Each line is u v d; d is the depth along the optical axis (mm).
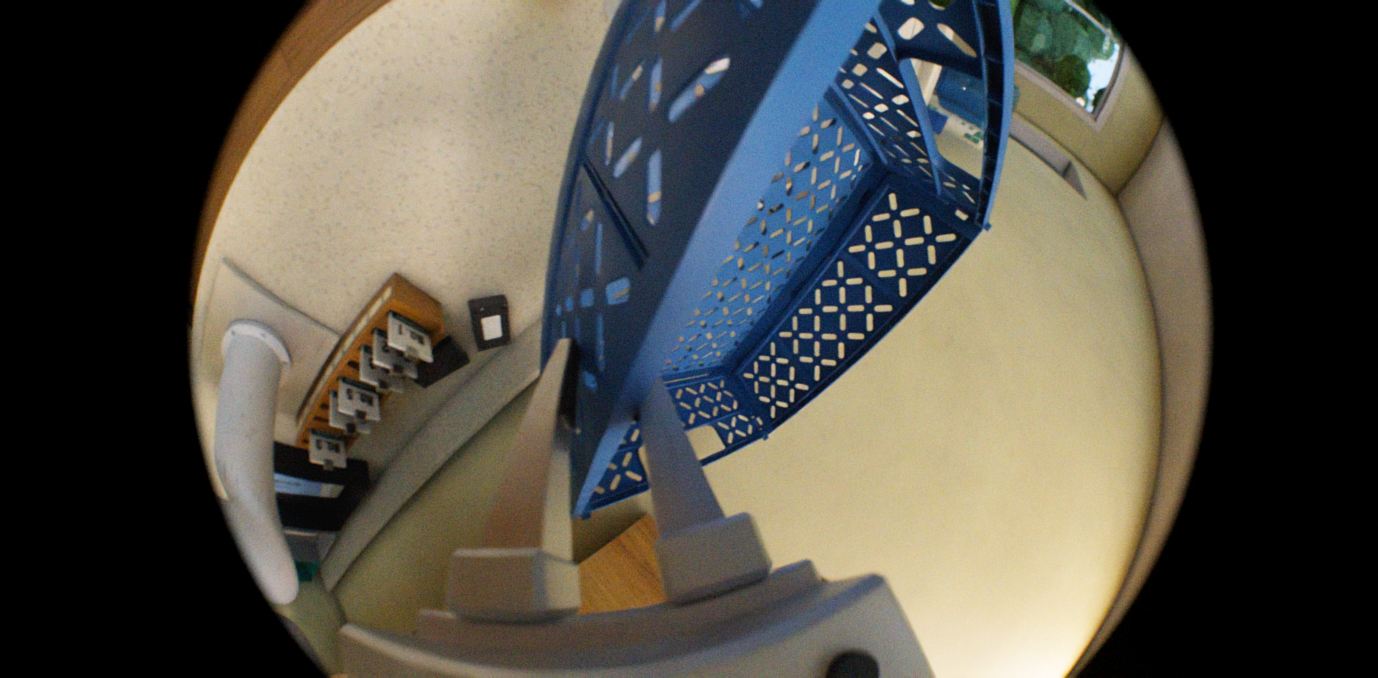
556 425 58
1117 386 252
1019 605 155
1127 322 301
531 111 237
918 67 338
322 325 168
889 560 271
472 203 262
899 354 408
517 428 419
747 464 365
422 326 256
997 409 334
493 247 321
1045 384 326
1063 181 639
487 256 322
